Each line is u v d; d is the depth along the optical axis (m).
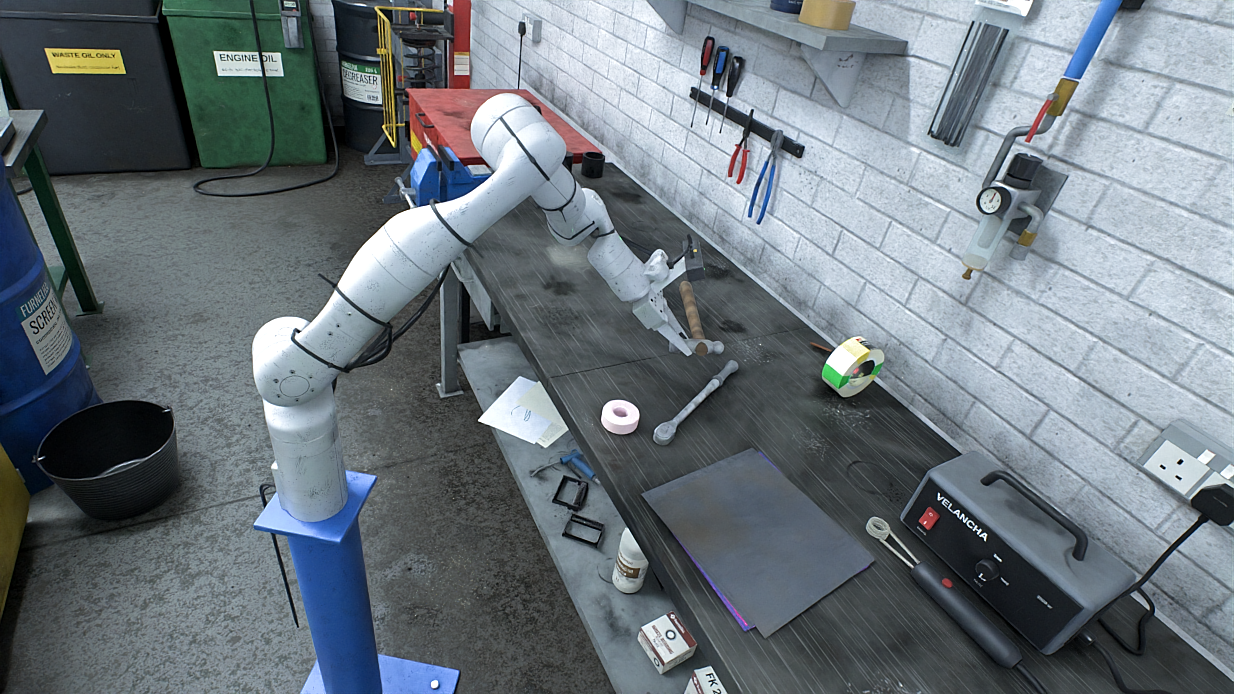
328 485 0.965
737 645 0.869
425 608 1.784
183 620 1.670
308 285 3.008
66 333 1.935
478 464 2.241
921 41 1.228
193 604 1.708
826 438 1.242
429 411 2.425
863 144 1.386
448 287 2.235
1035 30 1.046
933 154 1.244
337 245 3.344
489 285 1.551
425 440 2.301
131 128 3.586
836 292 1.522
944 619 0.944
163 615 1.673
